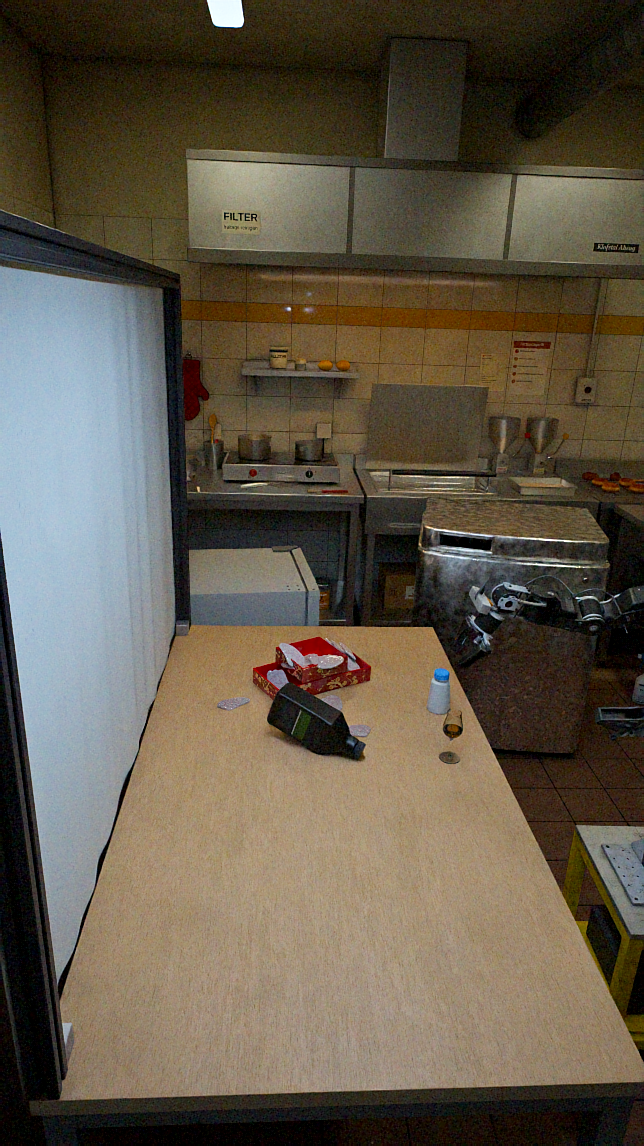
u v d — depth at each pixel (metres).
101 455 1.292
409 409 4.031
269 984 1.085
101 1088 0.933
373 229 3.039
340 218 3.019
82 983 1.076
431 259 3.075
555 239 3.084
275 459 3.870
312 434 4.177
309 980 1.094
